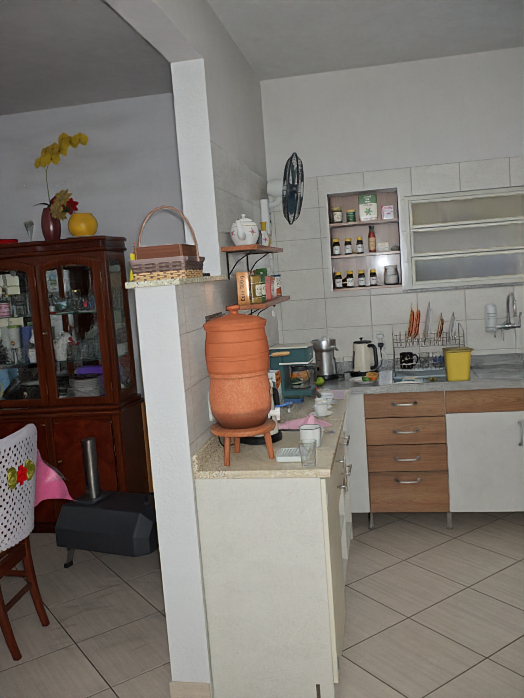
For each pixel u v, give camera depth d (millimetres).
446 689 2455
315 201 4328
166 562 2439
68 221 4214
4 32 3172
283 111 4298
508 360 4204
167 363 2345
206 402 2619
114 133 4523
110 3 2235
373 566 3509
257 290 3119
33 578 3125
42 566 3824
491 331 4132
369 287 4094
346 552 3388
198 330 2562
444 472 3817
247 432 2376
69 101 4441
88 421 4266
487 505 3794
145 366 2362
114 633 3029
